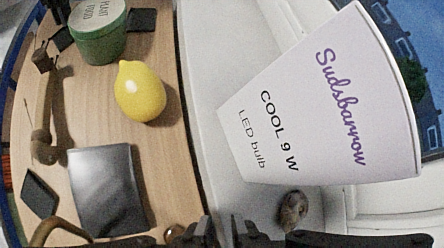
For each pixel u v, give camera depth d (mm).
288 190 142
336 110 50
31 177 84
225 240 103
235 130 110
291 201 129
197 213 195
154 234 159
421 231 51
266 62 175
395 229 79
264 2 205
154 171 185
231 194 115
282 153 79
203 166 118
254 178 107
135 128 187
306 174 69
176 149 207
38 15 132
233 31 165
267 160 91
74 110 146
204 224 77
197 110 121
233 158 124
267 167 92
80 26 107
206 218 87
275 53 190
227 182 116
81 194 117
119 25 146
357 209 134
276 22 195
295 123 68
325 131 56
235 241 62
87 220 111
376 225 99
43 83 104
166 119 211
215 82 135
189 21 140
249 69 159
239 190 119
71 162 121
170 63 234
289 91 66
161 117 208
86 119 154
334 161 55
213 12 160
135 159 177
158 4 251
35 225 65
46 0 69
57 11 94
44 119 97
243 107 96
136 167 175
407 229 67
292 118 69
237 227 72
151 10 234
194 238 56
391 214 95
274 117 77
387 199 103
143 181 175
